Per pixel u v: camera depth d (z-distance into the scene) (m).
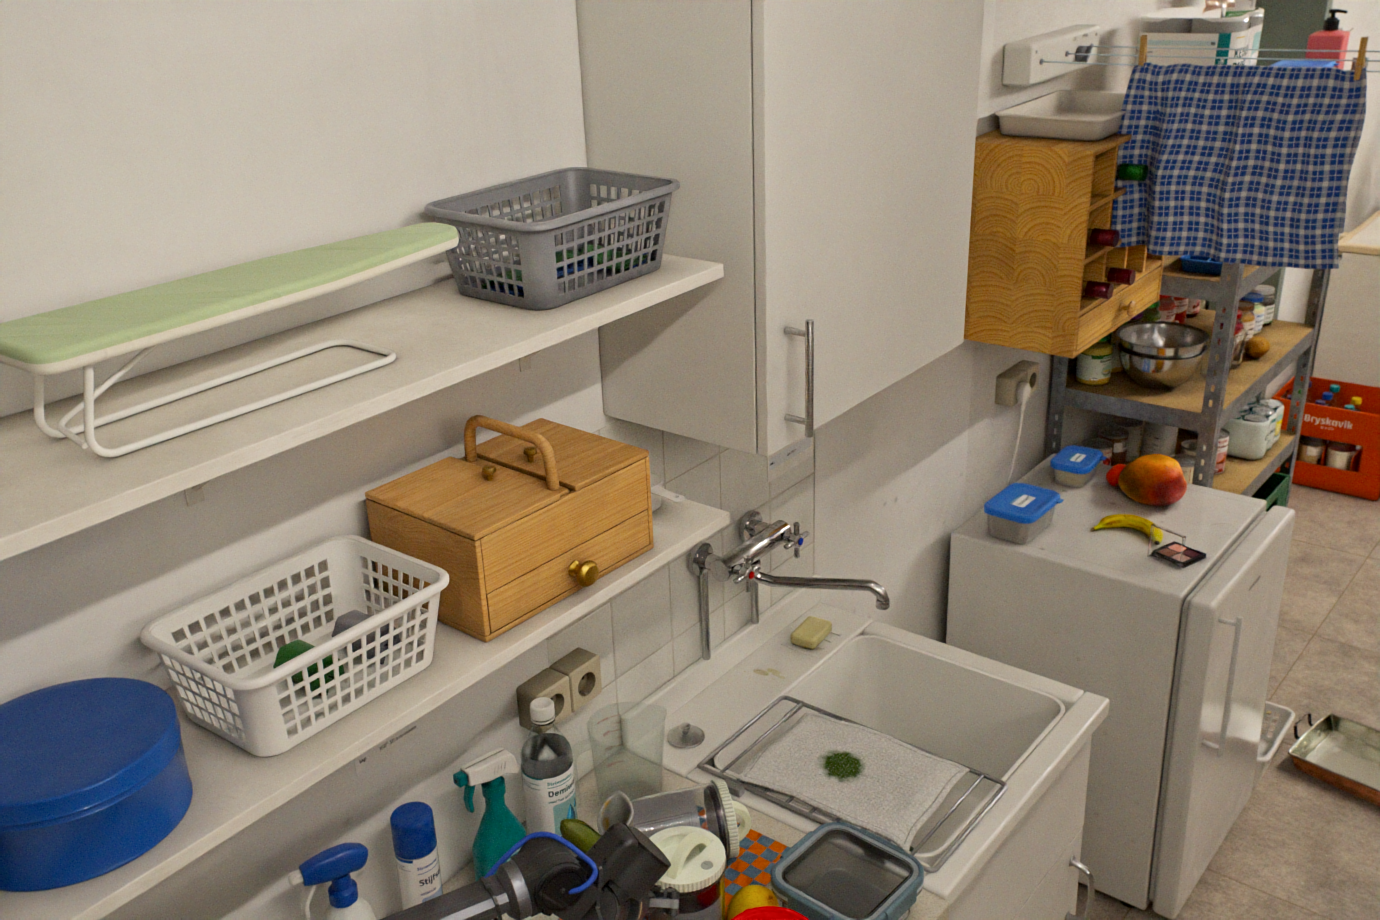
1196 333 3.332
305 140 1.485
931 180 2.019
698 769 2.169
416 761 1.852
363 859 1.673
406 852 1.753
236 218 1.439
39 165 1.268
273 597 1.529
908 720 2.539
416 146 1.609
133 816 1.231
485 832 1.878
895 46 1.848
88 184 1.308
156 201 1.365
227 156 1.415
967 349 2.965
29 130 1.255
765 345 1.765
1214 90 2.578
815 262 1.812
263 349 1.456
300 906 1.744
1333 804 3.431
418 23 1.572
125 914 1.535
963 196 2.115
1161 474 3.043
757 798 2.097
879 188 1.903
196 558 1.496
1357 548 4.656
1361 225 5.285
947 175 2.056
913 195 1.986
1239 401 3.270
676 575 2.256
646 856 1.356
